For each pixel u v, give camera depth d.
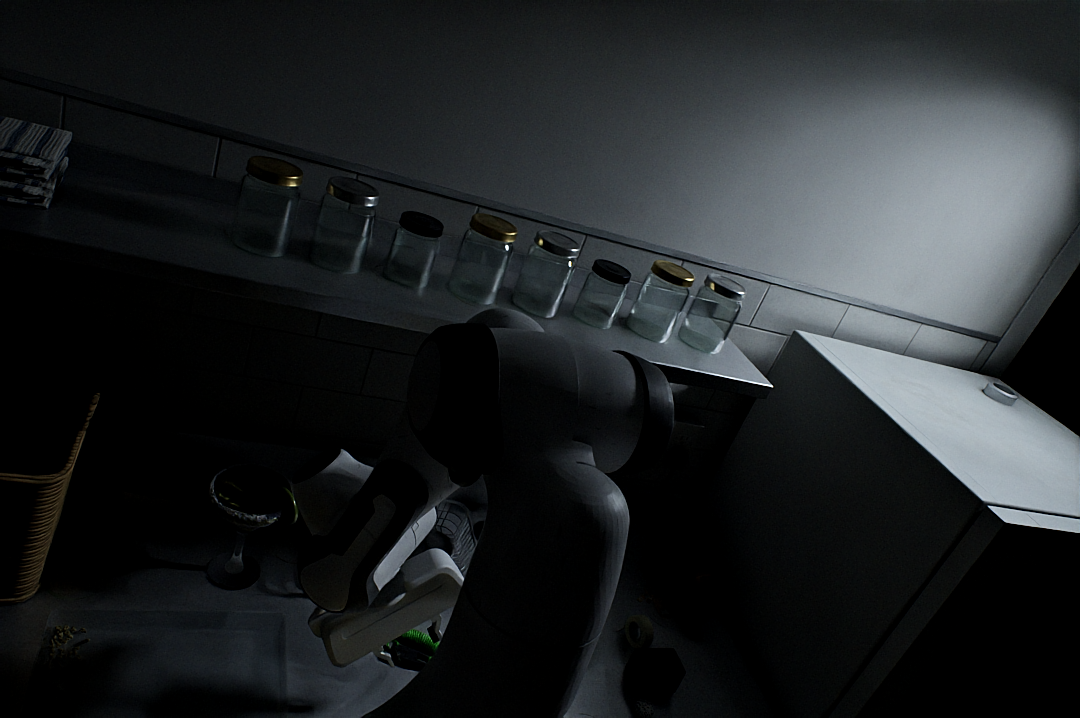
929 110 1.387
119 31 1.030
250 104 1.113
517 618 0.527
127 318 1.223
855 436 1.323
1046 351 2.871
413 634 1.195
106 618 1.043
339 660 1.011
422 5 1.103
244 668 1.067
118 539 1.183
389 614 1.022
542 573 0.518
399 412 1.433
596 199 1.318
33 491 0.933
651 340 1.276
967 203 1.511
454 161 1.226
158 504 1.244
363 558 0.792
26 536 0.972
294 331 1.302
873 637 1.214
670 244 1.397
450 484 0.744
